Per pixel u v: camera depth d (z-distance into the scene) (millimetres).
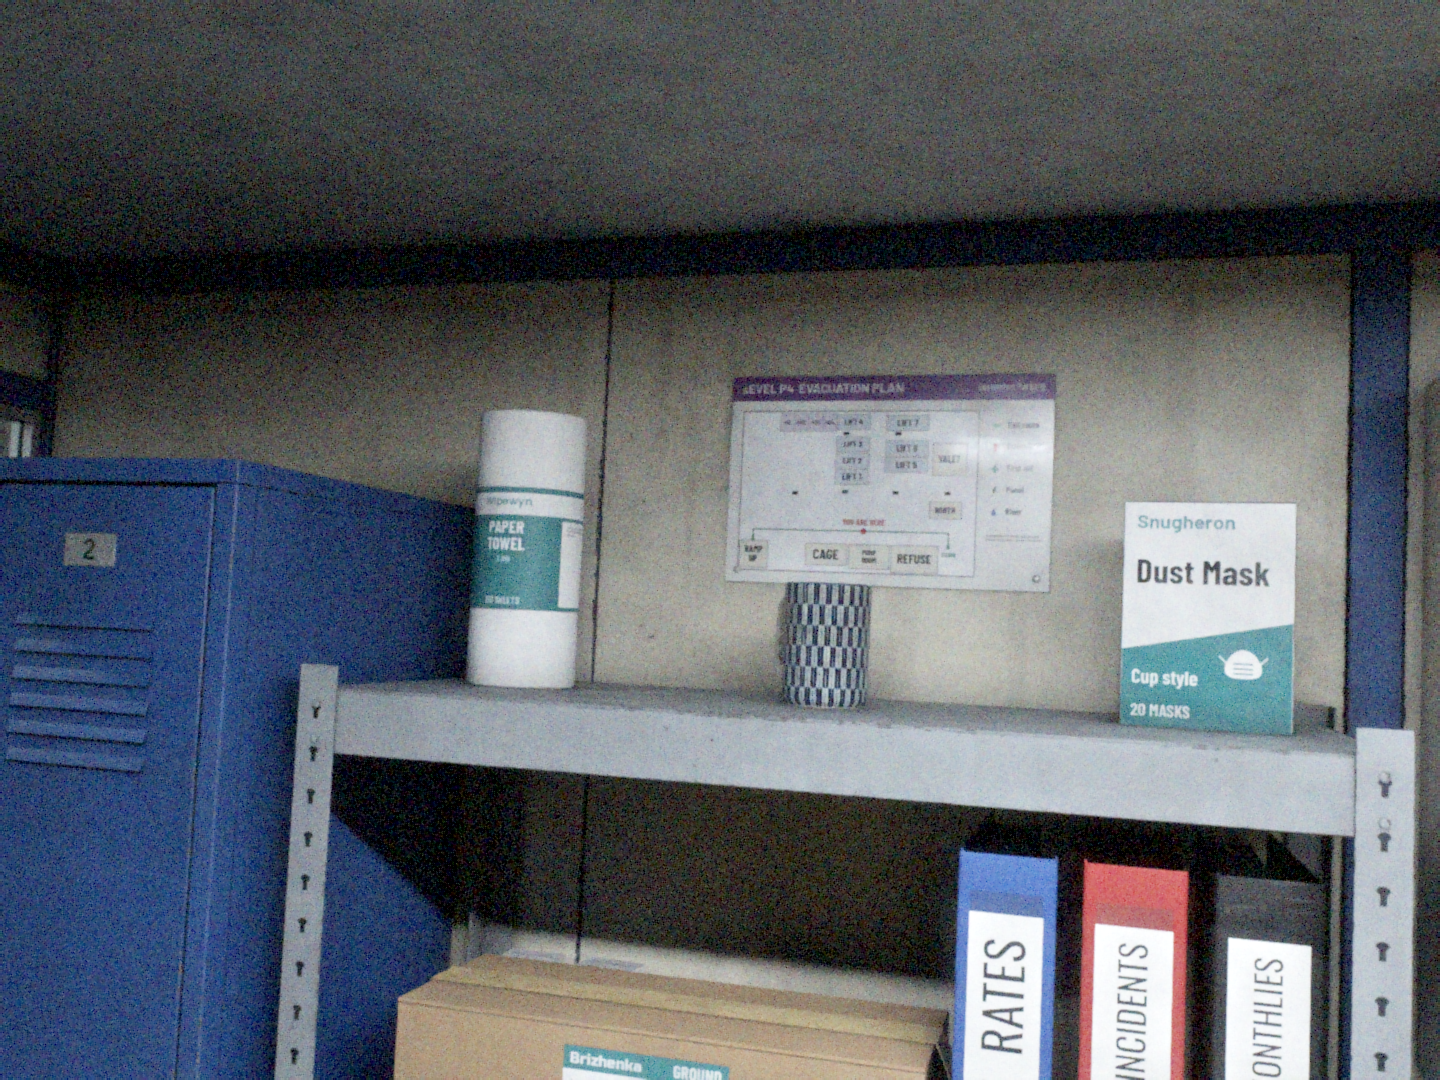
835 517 1488
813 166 1311
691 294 1560
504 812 1570
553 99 1171
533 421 1344
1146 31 990
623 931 1528
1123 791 998
